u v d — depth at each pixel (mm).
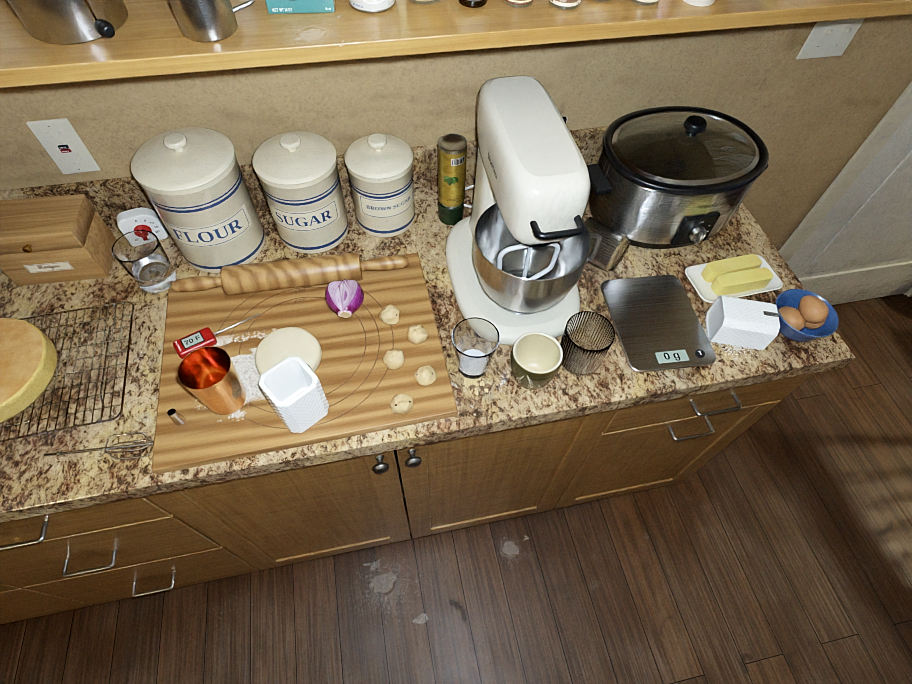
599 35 726
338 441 879
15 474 832
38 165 1020
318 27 685
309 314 998
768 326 946
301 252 1104
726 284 1045
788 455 1874
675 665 1507
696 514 1748
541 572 1635
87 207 1011
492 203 984
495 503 1466
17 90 903
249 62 660
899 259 2058
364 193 1044
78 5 617
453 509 1428
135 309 1016
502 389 942
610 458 1334
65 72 627
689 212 1031
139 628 1519
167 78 937
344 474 1048
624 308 1029
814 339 977
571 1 721
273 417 879
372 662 1490
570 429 1101
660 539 1700
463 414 913
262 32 673
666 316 1021
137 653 1485
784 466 1850
